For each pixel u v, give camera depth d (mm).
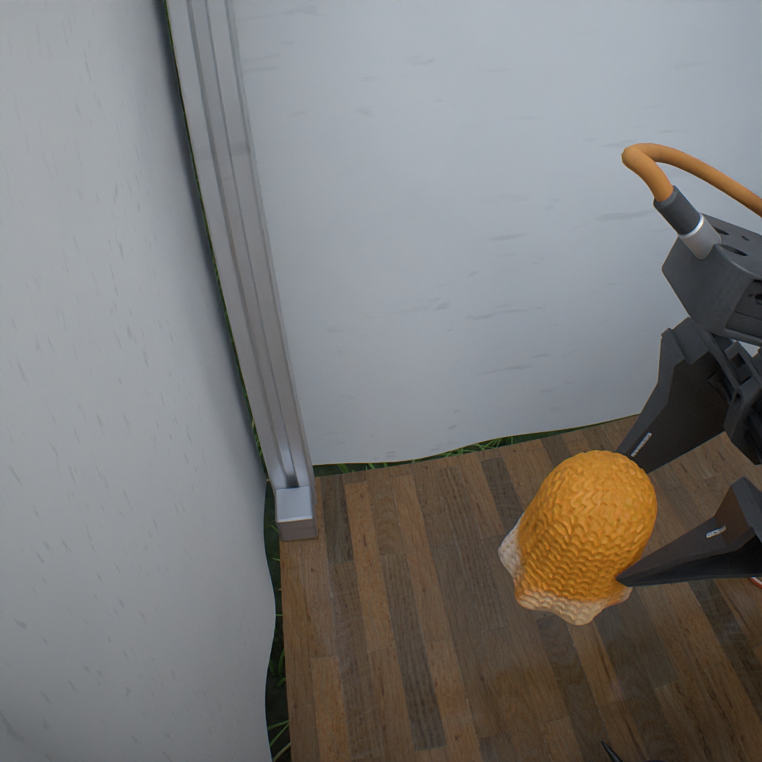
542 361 463
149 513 198
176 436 242
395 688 312
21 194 143
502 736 275
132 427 198
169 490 225
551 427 494
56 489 131
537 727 276
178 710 161
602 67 370
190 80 310
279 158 377
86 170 186
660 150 218
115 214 207
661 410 275
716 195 415
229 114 319
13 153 140
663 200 194
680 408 275
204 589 243
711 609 323
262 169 378
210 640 232
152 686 147
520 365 464
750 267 185
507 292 434
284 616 364
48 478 128
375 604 369
